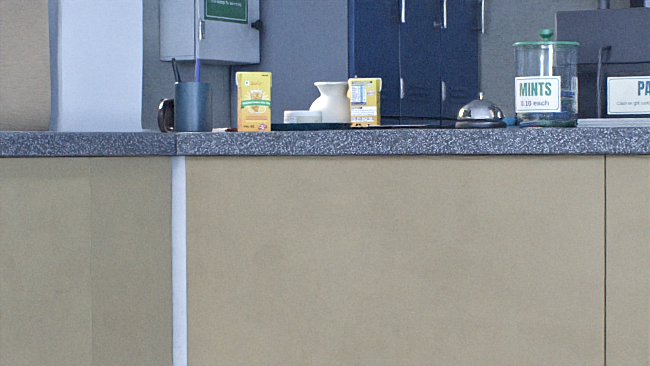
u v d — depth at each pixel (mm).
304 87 5188
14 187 2580
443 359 2676
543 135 2545
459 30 5732
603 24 2794
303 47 5186
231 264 2881
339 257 2770
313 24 5165
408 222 2702
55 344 2668
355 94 3175
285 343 2828
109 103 2855
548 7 5781
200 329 2918
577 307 2555
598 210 2534
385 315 2728
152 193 2892
